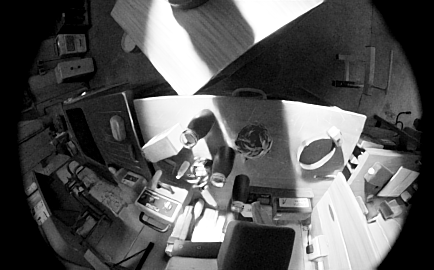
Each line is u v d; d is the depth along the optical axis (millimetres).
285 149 397
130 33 324
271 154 418
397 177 276
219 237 515
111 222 501
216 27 287
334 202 364
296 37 813
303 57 885
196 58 345
